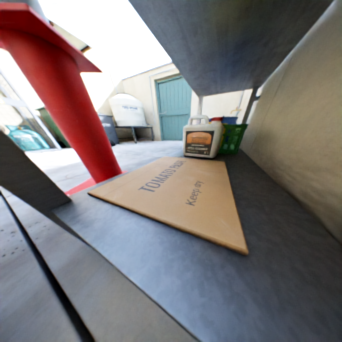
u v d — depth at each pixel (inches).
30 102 62.56
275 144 14.61
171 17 10.95
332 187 6.57
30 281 7.74
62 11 56.91
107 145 17.43
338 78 7.95
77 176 26.54
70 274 8.11
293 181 9.78
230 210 5.89
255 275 3.47
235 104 79.72
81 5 72.16
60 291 7.72
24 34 8.91
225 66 19.23
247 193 8.08
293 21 11.47
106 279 7.81
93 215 6.06
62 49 10.74
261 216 5.88
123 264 3.79
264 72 21.31
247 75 22.38
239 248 3.98
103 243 4.52
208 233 4.57
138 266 3.73
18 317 6.23
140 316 6.22
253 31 12.57
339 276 3.42
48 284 7.60
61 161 40.94
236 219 5.28
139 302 6.74
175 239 4.66
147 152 57.84
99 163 17.05
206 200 6.77
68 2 66.86
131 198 7.05
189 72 21.05
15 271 8.32
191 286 3.23
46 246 10.14
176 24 11.66
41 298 6.94
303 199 8.32
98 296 7.00
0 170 4.70
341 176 6.25
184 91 92.99
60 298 7.10
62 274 8.11
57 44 10.13
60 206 6.84
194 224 5.02
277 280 3.35
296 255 4.02
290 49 15.39
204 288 3.19
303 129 10.16
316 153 8.20
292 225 5.30
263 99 25.22
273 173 13.33
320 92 9.27
